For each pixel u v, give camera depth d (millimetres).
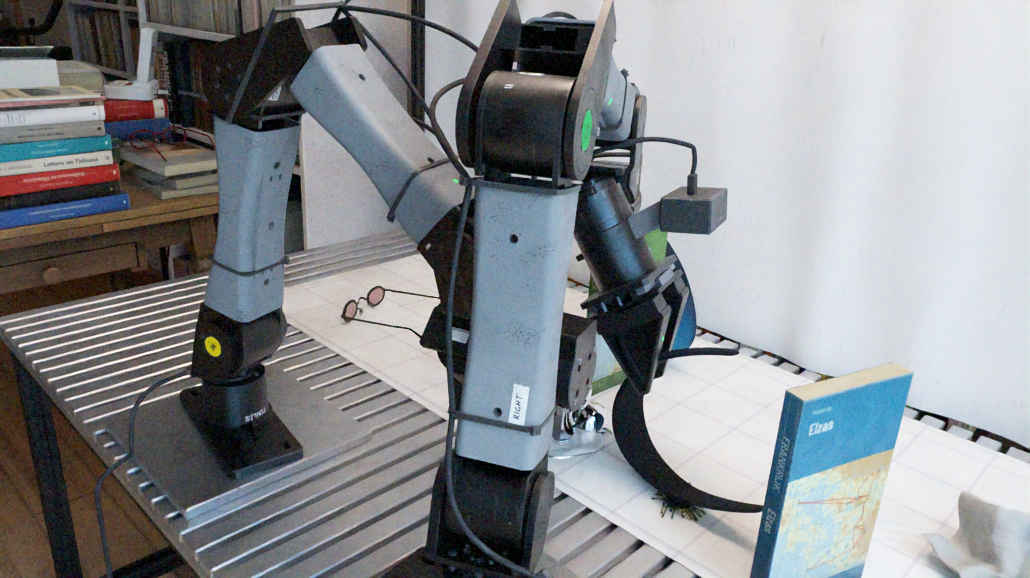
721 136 1078
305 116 1624
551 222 486
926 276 928
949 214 896
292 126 698
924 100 888
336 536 699
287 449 784
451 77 1454
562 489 777
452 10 1412
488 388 526
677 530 726
